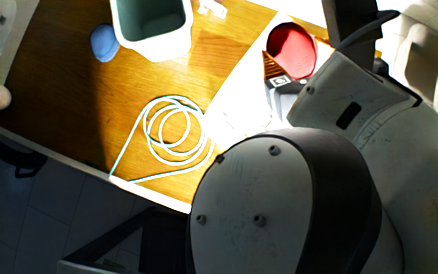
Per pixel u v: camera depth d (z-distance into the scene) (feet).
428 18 2.133
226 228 0.400
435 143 0.556
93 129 2.176
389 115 0.661
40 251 5.064
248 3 2.236
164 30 2.210
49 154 2.167
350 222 0.353
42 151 2.169
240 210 0.398
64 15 2.243
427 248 0.485
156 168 2.154
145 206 5.120
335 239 0.344
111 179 2.152
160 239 4.270
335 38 0.769
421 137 0.592
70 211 5.117
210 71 2.200
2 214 5.113
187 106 2.183
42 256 5.057
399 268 0.512
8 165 5.180
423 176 0.530
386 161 0.631
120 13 1.783
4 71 2.217
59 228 5.095
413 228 0.524
